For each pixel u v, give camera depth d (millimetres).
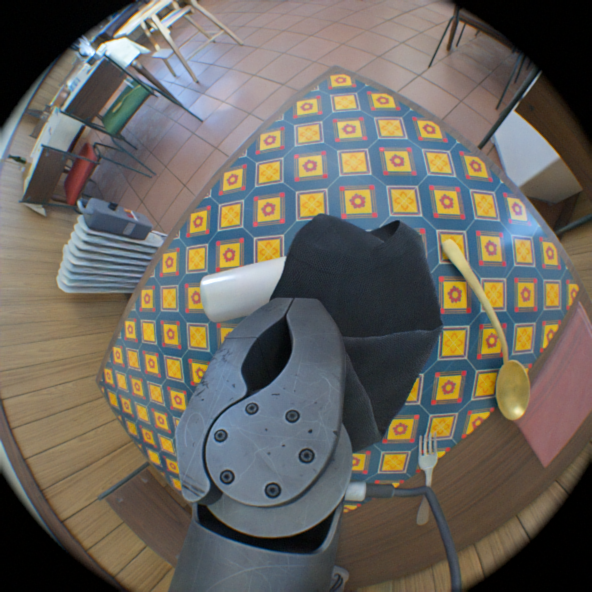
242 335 115
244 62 1098
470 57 673
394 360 200
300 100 250
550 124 187
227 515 57
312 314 129
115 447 563
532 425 173
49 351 575
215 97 1154
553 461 151
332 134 241
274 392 86
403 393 208
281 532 52
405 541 219
